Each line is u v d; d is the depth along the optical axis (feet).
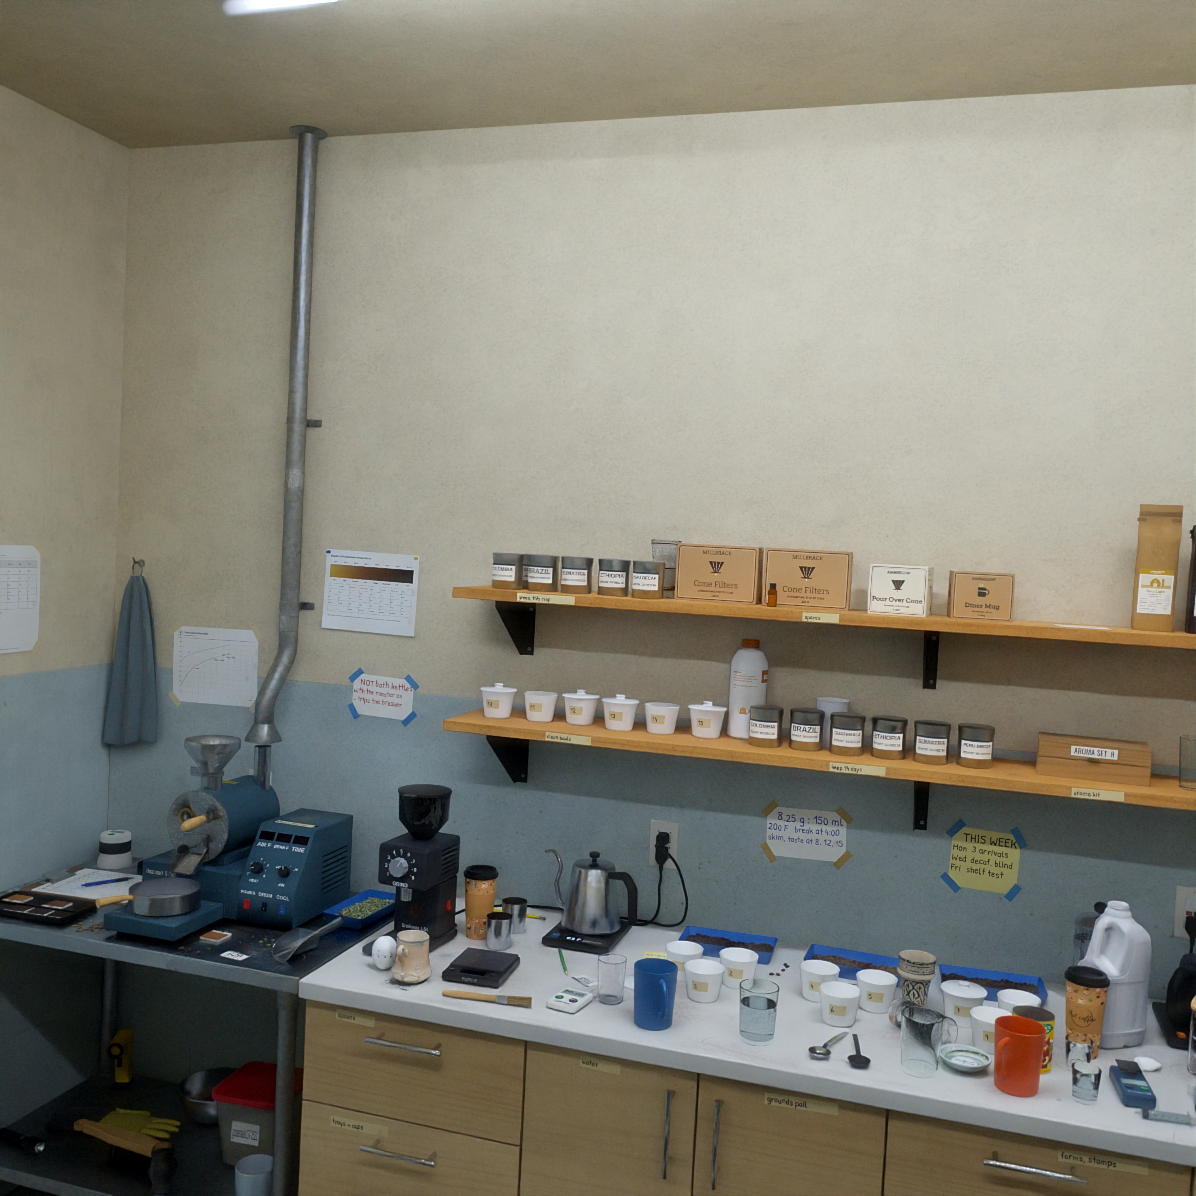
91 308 10.529
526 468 9.777
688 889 9.464
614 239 9.490
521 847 9.891
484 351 9.860
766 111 9.092
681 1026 7.501
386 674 10.226
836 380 8.992
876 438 8.915
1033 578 8.607
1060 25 7.411
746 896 9.322
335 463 10.316
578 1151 7.452
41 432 10.056
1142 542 8.023
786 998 8.065
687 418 9.352
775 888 9.250
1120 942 7.511
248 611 10.628
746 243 9.169
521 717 9.474
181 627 10.844
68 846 10.687
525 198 9.710
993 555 8.686
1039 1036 6.729
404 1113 7.818
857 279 8.923
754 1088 7.096
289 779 10.550
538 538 9.764
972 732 8.210
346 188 10.204
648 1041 7.248
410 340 10.063
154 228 10.810
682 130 9.296
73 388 10.381
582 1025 7.436
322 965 8.626
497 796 9.944
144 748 11.013
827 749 8.698
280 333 10.443
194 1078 10.466
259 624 10.597
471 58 8.402
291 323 10.167
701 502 9.338
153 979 11.059
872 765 8.154
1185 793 7.700
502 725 9.020
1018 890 8.697
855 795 9.042
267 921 9.253
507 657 9.879
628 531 9.527
